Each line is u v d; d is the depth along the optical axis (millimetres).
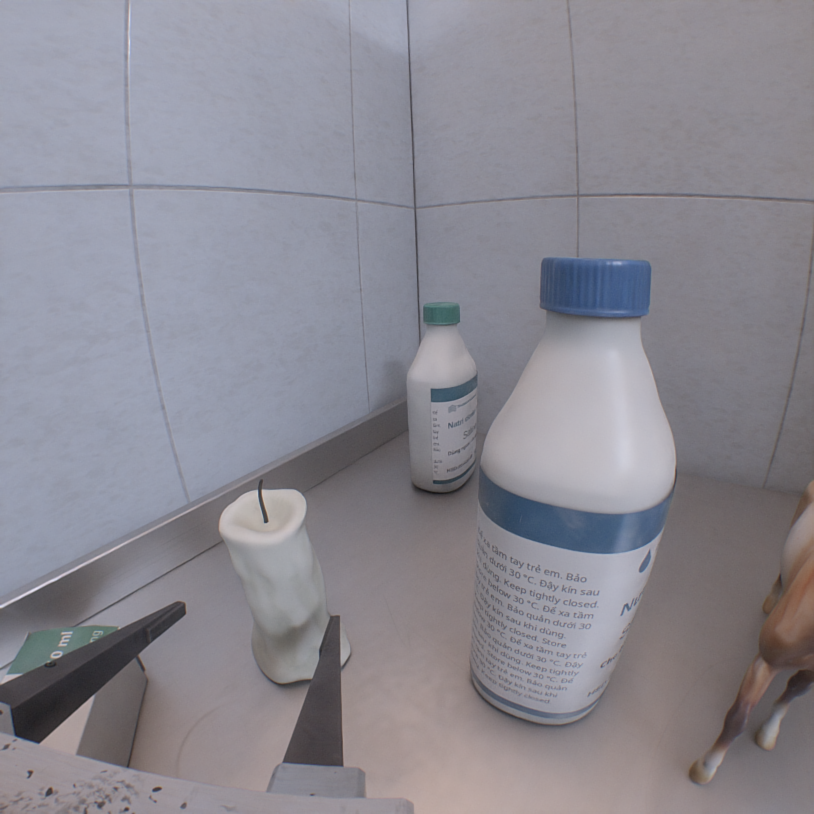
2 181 166
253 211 327
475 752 161
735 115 289
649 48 310
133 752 147
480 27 394
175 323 287
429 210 514
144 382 272
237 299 331
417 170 506
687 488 373
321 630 204
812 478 333
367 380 499
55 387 217
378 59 412
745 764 127
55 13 158
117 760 133
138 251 252
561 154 401
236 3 256
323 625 208
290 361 393
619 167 372
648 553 133
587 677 151
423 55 445
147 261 258
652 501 124
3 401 189
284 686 199
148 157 240
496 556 153
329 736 79
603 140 371
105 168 217
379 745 167
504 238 470
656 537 132
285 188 350
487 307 510
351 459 468
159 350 279
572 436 131
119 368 254
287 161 344
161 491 293
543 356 150
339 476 443
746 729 143
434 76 448
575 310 134
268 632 191
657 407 137
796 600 112
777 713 134
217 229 302
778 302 319
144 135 233
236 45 269
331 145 384
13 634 182
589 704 163
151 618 134
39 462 211
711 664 186
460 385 373
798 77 244
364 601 268
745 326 345
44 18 154
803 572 118
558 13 343
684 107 314
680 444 416
